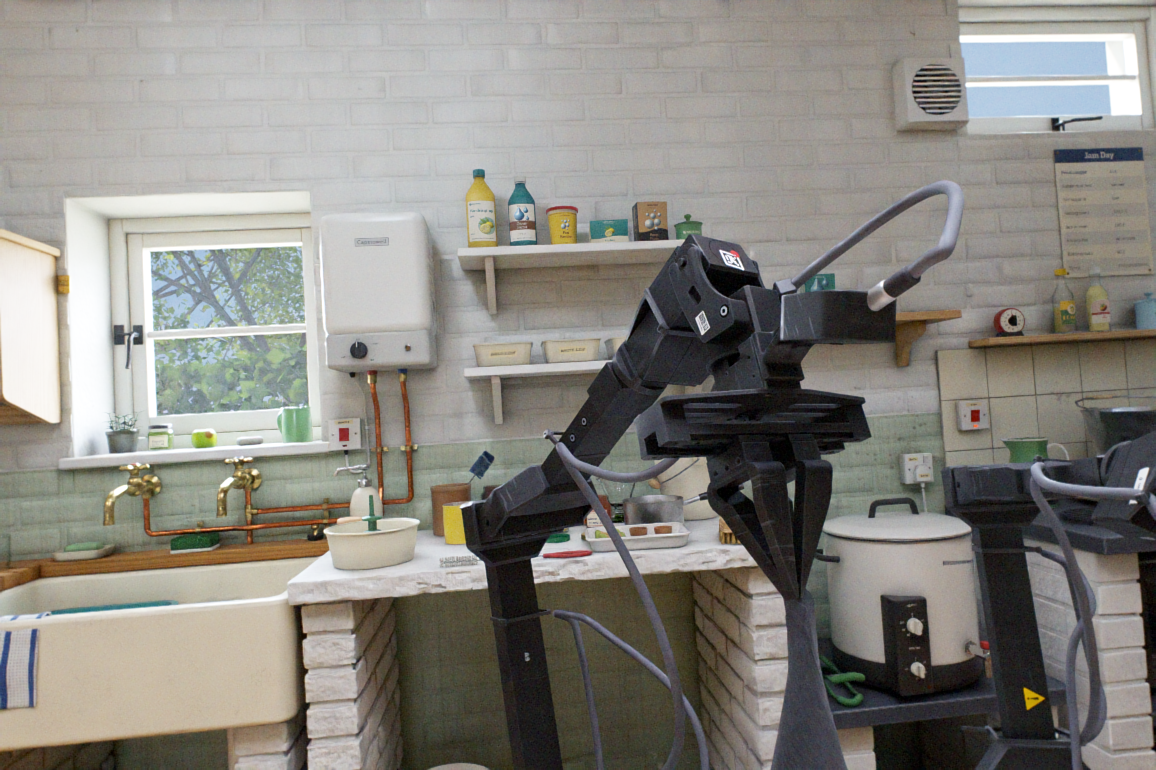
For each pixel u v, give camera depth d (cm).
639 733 212.9
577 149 218.5
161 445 211.6
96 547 193.9
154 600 190.2
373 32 213.7
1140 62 253.3
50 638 146.3
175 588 190.9
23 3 204.5
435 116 214.5
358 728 153.8
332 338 188.3
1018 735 70.6
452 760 207.4
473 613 209.7
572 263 212.2
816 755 40.5
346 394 209.0
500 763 208.7
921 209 228.1
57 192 203.3
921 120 222.6
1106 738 168.3
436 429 210.8
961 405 222.9
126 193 205.1
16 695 145.4
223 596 191.9
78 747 183.9
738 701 179.0
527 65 217.8
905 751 220.7
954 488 73.9
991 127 246.9
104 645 147.3
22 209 202.2
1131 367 231.7
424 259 192.3
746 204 222.9
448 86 215.2
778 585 43.1
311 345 231.7
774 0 226.3
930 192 42.5
